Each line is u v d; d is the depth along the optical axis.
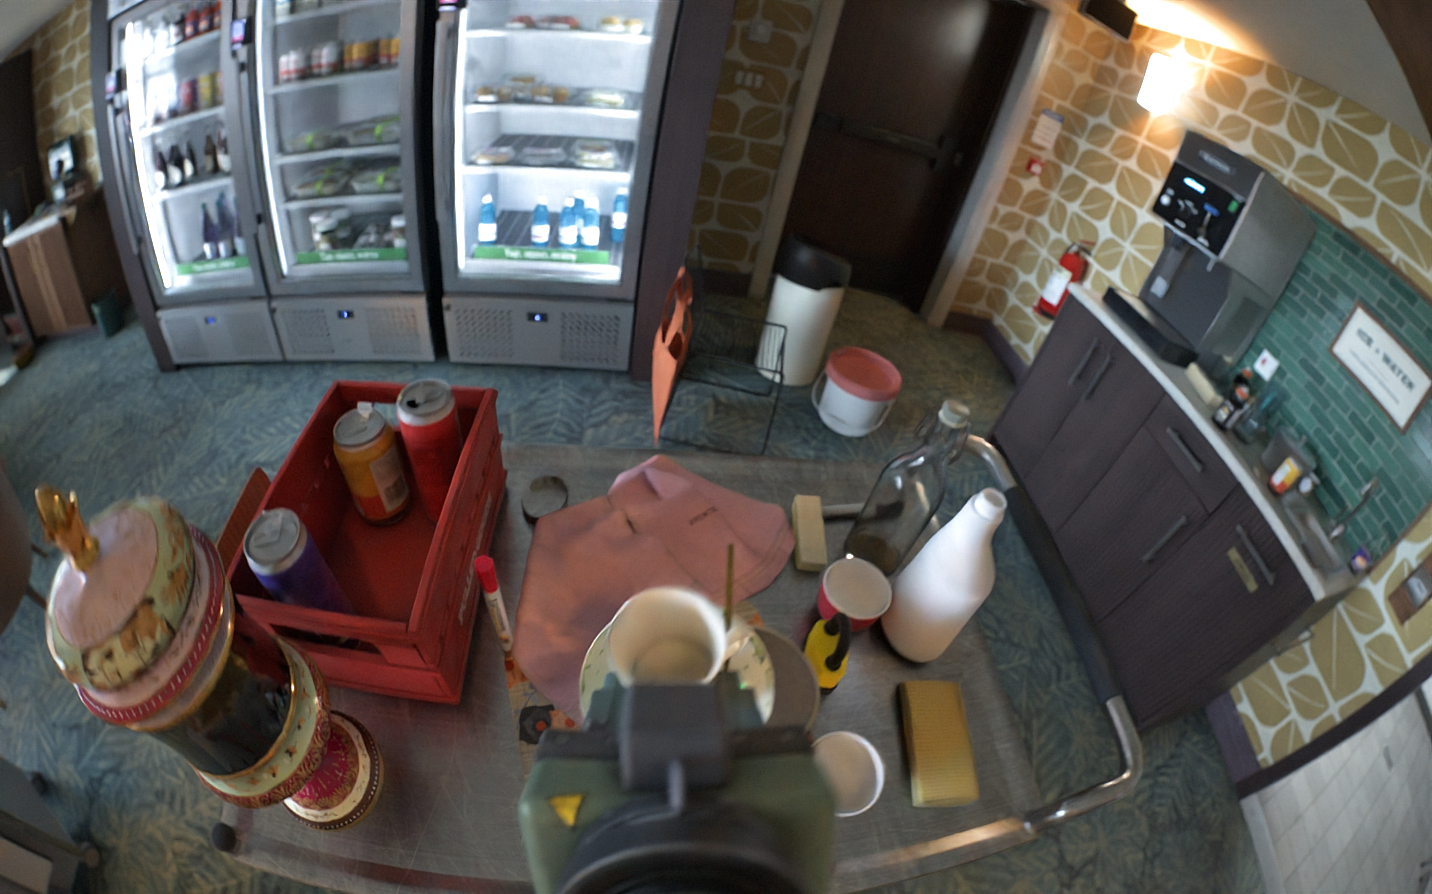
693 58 1.388
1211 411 1.377
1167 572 1.432
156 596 0.141
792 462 0.722
